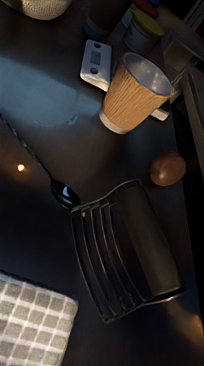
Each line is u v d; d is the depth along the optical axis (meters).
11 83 0.375
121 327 0.263
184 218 0.415
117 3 0.568
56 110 0.394
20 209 0.276
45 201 0.297
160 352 0.270
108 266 0.294
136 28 0.646
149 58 0.729
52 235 0.279
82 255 0.285
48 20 0.538
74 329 0.239
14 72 0.391
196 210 1.800
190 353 0.288
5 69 0.384
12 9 0.487
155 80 0.428
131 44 0.678
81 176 0.348
